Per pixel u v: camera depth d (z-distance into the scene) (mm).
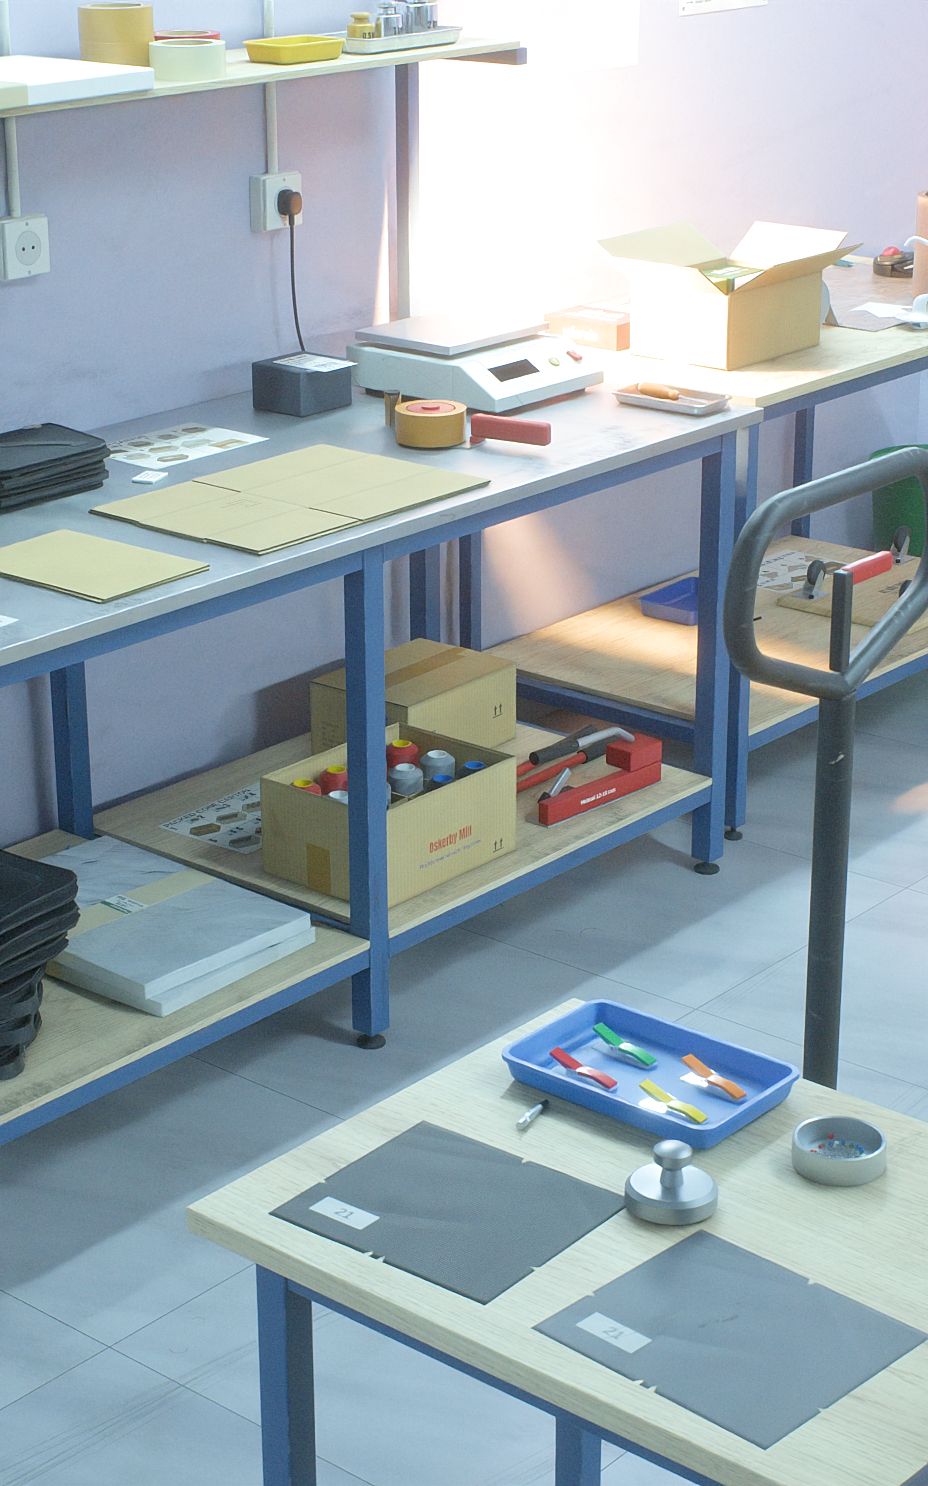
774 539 5839
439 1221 1954
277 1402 2024
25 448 3824
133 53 3918
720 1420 1721
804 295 4707
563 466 3989
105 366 4244
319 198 4529
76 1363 3209
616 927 4379
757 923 4391
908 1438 1702
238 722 4662
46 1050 3583
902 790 4943
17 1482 2990
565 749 4327
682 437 4175
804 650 5076
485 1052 2206
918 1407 1733
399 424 4093
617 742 4457
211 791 4465
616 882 4552
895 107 5828
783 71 5478
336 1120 3771
